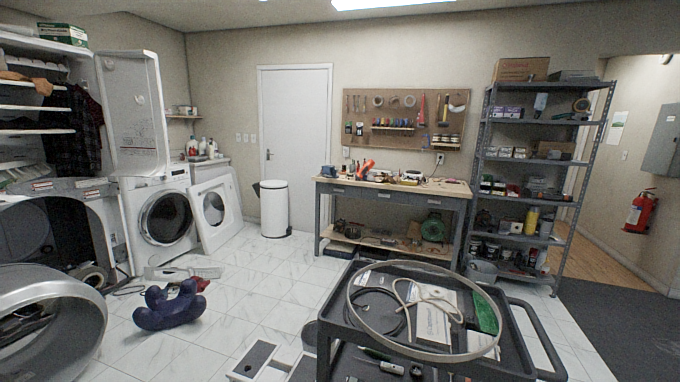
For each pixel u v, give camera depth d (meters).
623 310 2.313
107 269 2.308
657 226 2.732
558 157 2.236
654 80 3.009
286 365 1.206
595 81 2.031
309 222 3.610
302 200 3.566
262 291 2.368
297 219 3.660
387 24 2.758
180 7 2.717
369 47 2.863
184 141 3.753
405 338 0.866
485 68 2.577
